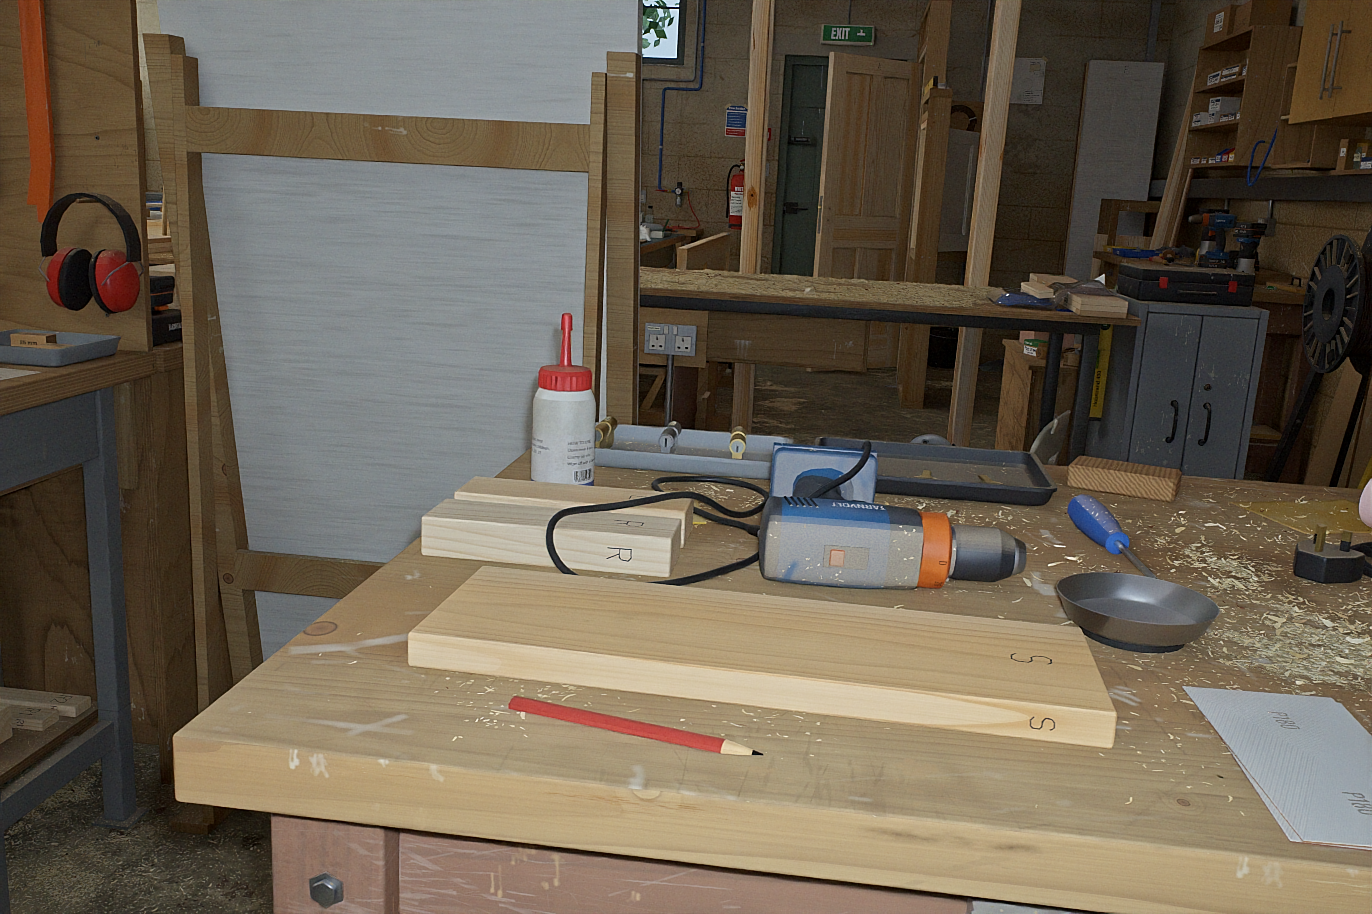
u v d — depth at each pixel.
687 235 8.247
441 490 2.143
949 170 6.579
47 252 1.960
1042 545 1.075
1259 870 0.577
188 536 2.305
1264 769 0.658
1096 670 0.737
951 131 6.515
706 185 8.600
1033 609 0.907
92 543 2.056
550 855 0.693
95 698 2.296
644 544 0.932
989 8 8.078
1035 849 0.590
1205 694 0.755
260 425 2.144
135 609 2.243
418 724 0.668
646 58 8.532
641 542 0.932
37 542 2.241
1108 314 3.177
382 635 0.792
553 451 1.135
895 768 0.646
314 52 1.878
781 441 1.370
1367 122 4.522
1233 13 6.072
